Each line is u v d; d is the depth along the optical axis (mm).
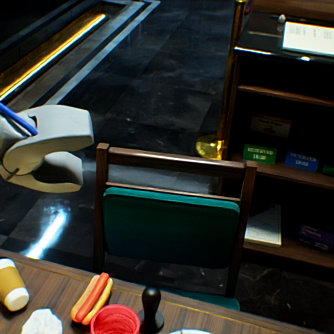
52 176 726
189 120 3288
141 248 1423
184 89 3664
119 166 2798
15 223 2353
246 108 2347
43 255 2197
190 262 1444
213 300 1441
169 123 3236
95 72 3794
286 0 2059
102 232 1414
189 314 1047
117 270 2156
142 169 2790
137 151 1314
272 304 2063
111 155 1313
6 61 3446
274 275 2199
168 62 4052
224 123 2891
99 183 1350
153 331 998
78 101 3393
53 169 738
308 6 2049
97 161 1324
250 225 2295
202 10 5247
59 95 3444
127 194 1308
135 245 1416
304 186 2479
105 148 1309
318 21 2056
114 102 3419
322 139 2240
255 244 2220
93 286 1059
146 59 4070
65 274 1113
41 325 958
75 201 2518
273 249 2202
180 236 1368
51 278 1101
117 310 948
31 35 3708
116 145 2974
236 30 2596
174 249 1407
